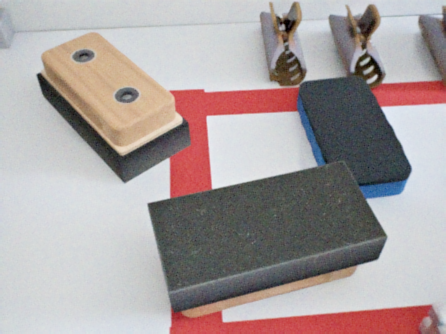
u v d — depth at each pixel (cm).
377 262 33.3
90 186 37.5
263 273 28.1
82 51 40.6
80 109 38.6
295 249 28.6
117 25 50.7
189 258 28.2
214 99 43.8
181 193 37.0
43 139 40.6
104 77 38.5
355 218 30.0
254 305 31.3
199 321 30.6
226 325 30.5
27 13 49.0
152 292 31.9
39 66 46.8
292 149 40.0
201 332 30.2
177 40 49.5
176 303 27.8
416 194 37.1
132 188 37.4
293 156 39.5
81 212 35.9
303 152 39.8
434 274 32.8
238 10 50.5
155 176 38.1
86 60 39.9
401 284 32.3
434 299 31.6
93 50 40.7
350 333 30.1
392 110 43.0
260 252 28.4
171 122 37.9
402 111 42.9
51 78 40.7
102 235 34.7
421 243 34.3
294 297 31.7
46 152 39.7
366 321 30.6
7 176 38.1
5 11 48.0
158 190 37.2
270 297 31.5
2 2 48.0
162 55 47.9
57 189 37.3
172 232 29.3
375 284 32.3
